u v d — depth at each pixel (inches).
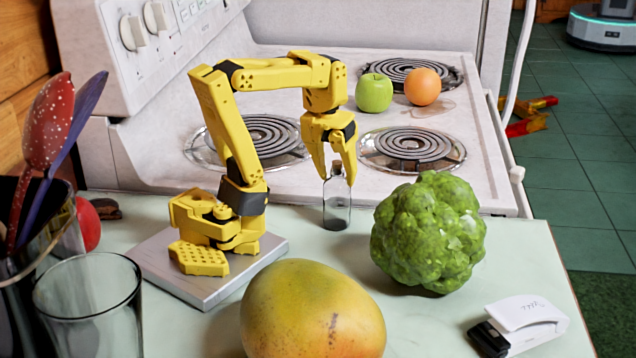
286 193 36.04
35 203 22.77
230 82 25.53
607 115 138.11
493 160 39.75
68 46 33.24
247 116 45.30
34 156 18.98
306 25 62.59
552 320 25.40
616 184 110.11
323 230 33.45
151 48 37.73
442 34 61.35
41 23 33.91
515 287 29.15
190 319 27.18
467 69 55.80
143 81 36.32
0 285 19.31
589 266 88.71
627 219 99.83
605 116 137.60
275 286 22.36
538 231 33.37
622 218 100.10
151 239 31.41
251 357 22.23
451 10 60.12
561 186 109.44
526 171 114.46
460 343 25.88
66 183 23.16
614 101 145.63
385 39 62.30
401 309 27.77
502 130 52.53
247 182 27.56
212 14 49.12
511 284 29.35
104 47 33.01
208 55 50.60
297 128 43.40
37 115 18.42
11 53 31.44
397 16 61.04
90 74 33.85
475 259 27.46
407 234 26.69
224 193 28.94
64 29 32.82
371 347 21.67
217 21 50.17
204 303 27.24
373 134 43.75
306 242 32.44
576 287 84.16
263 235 31.74
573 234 95.98
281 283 22.39
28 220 22.79
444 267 26.74
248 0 59.54
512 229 33.54
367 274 30.03
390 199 27.86
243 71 25.24
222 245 29.13
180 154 40.90
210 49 51.27
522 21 211.32
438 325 26.85
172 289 28.41
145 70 36.69
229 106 25.55
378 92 45.92
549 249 31.89
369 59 59.13
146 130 38.48
